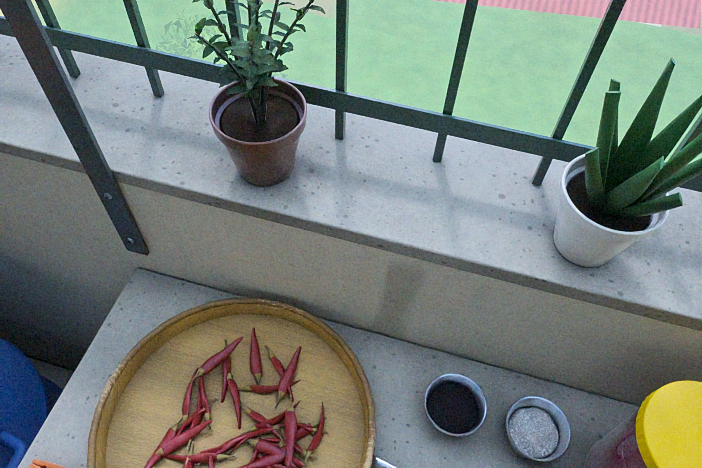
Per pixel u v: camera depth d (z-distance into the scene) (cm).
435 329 70.6
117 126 65.9
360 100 59.6
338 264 64.8
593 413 70.2
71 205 71.5
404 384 71.5
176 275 79.1
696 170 46.2
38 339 124.6
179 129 66.0
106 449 65.5
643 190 45.8
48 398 100.1
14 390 86.7
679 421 52.8
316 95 60.8
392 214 60.0
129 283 78.4
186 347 72.9
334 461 65.6
